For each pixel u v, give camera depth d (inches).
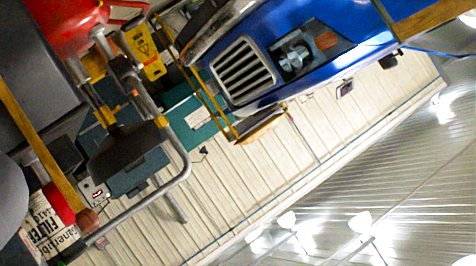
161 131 100.04
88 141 344.27
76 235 65.98
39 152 52.11
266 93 199.87
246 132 309.98
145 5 98.46
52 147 63.65
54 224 64.61
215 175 393.49
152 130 98.84
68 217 57.41
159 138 98.76
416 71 430.16
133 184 347.43
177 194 387.38
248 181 397.61
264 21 174.29
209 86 310.86
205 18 189.82
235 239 391.64
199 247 386.49
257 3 167.13
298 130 404.64
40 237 64.10
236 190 395.46
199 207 389.54
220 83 223.66
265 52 182.79
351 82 366.62
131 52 99.59
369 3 171.73
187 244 385.85
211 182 392.56
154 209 383.54
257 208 397.27
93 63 299.70
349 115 416.22
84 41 98.01
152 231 382.04
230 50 199.00
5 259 23.99
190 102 389.62
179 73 368.21
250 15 177.97
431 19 123.21
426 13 123.45
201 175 391.60
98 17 97.28
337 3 169.96
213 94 310.89
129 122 350.05
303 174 404.93
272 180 400.82
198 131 390.13
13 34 54.05
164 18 311.04
